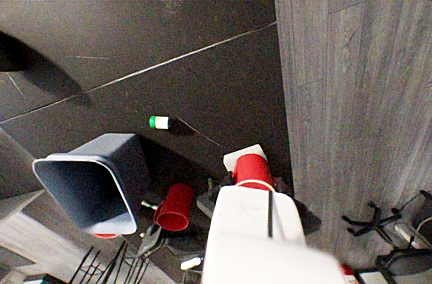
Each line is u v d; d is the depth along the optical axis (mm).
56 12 256
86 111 342
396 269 1317
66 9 254
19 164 1364
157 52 284
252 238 79
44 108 339
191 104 333
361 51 918
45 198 1586
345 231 1852
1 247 2074
